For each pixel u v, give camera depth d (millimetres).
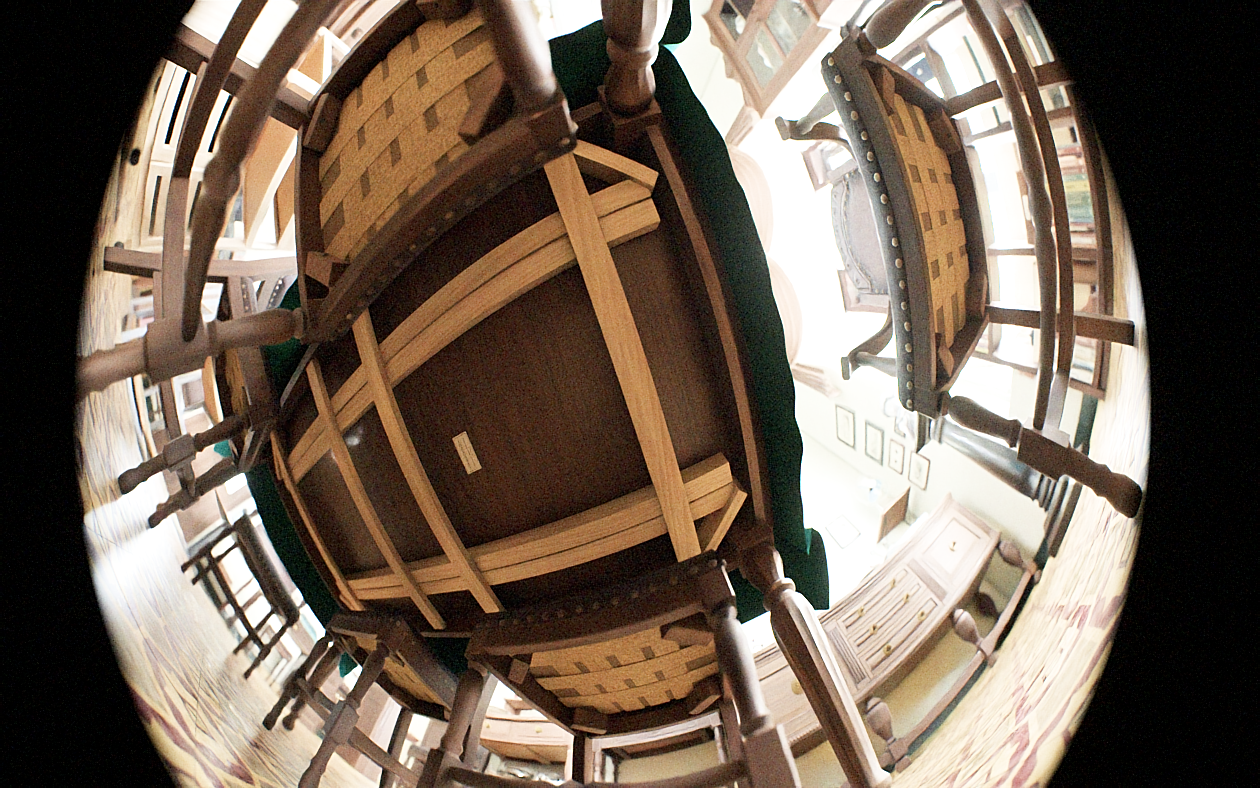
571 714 451
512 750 1110
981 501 637
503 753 1153
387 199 239
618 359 507
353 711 216
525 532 684
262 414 290
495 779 163
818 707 219
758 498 558
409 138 220
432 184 202
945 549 685
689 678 429
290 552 633
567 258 490
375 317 562
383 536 636
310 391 611
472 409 617
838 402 2318
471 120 186
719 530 597
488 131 204
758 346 523
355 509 714
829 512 2025
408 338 521
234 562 833
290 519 657
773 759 116
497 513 682
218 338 81
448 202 231
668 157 406
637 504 605
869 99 156
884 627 704
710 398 605
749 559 534
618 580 719
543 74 140
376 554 759
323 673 486
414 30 164
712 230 522
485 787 153
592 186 504
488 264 490
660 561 709
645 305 563
